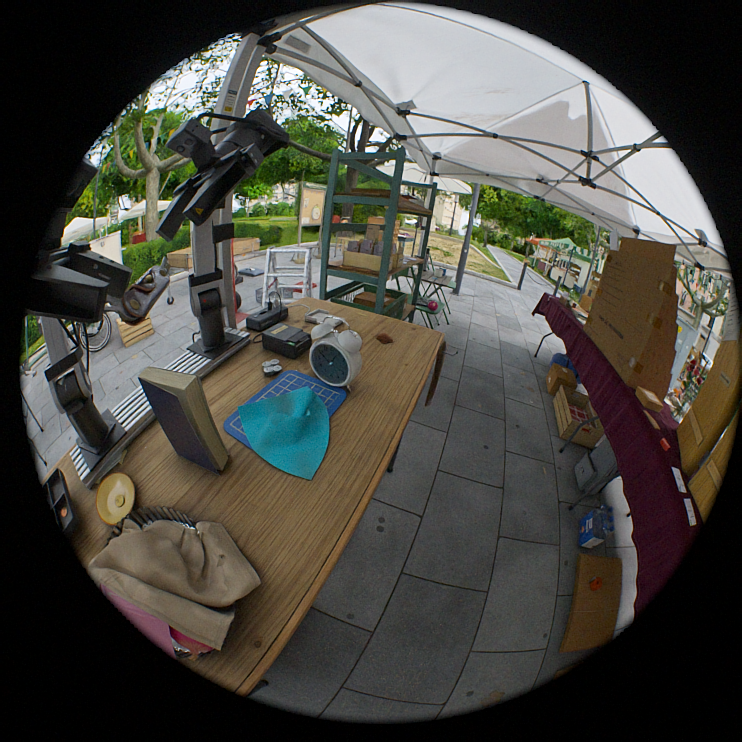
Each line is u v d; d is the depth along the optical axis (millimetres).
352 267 1135
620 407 799
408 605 641
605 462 984
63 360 159
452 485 1175
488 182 2433
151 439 338
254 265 4674
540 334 3346
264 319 750
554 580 652
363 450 438
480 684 260
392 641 496
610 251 1064
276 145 261
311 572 240
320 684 282
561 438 1497
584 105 695
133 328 1704
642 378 751
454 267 6552
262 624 156
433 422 1566
